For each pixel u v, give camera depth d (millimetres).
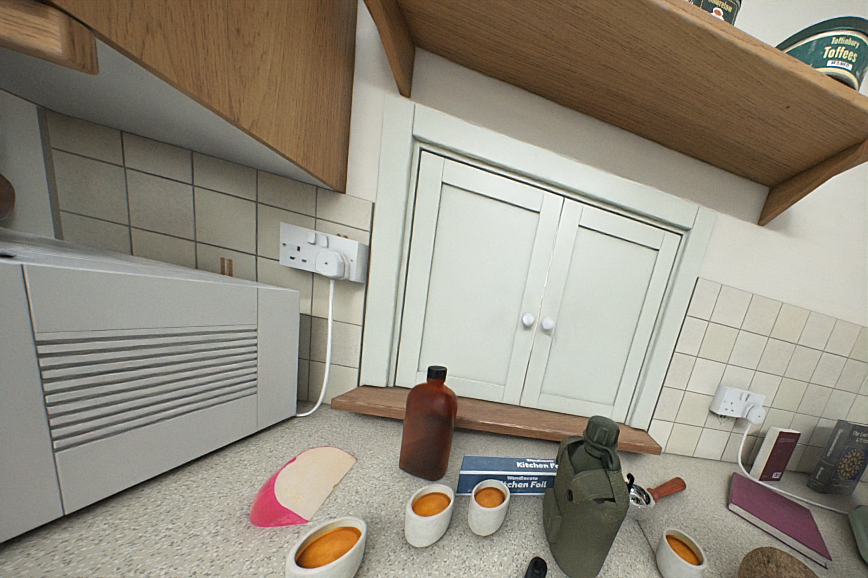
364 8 419
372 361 530
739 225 591
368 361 529
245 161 417
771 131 440
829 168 461
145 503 268
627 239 566
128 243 438
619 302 603
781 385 701
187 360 299
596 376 638
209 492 296
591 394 647
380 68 439
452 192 505
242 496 300
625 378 641
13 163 403
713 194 567
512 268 553
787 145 460
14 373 196
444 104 463
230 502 290
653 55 366
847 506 634
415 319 541
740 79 371
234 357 345
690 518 449
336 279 494
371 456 418
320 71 378
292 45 334
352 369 535
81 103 340
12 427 199
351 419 510
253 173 441
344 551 233
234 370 352
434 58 446
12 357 194
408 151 458
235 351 345
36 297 198
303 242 447
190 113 297
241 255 465
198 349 305
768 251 616
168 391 288
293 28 331
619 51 371
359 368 540
